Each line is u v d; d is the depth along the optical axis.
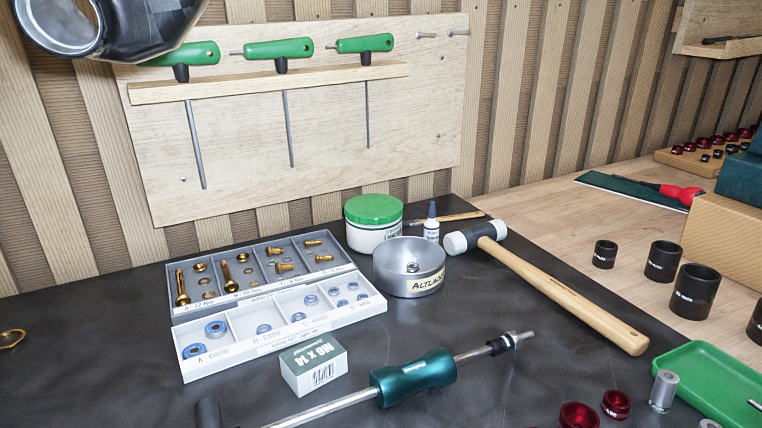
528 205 0.939
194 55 0.584
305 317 0.596
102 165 0.671
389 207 0.743
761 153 0.700
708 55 0.989
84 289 0.672
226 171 0.694
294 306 0.625
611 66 1.016
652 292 0.682
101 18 0.300
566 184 1.029
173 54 0.573
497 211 0.917
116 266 0.733
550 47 0.922
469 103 0.888
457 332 0.580
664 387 0.461
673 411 0.475
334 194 0.834
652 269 0.702
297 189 0.756
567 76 0.992
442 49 0.775
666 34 1.075
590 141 1.093
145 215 0.705
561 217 0.891
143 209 0.700
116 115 0.638
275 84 0.633
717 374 0.514
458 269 0.703
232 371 0.528
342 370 0.518
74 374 0.530
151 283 0.682
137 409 0.485
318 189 0.773
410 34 0.739
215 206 0.707
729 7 1.051
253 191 0.724
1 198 0.634
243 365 0.536
